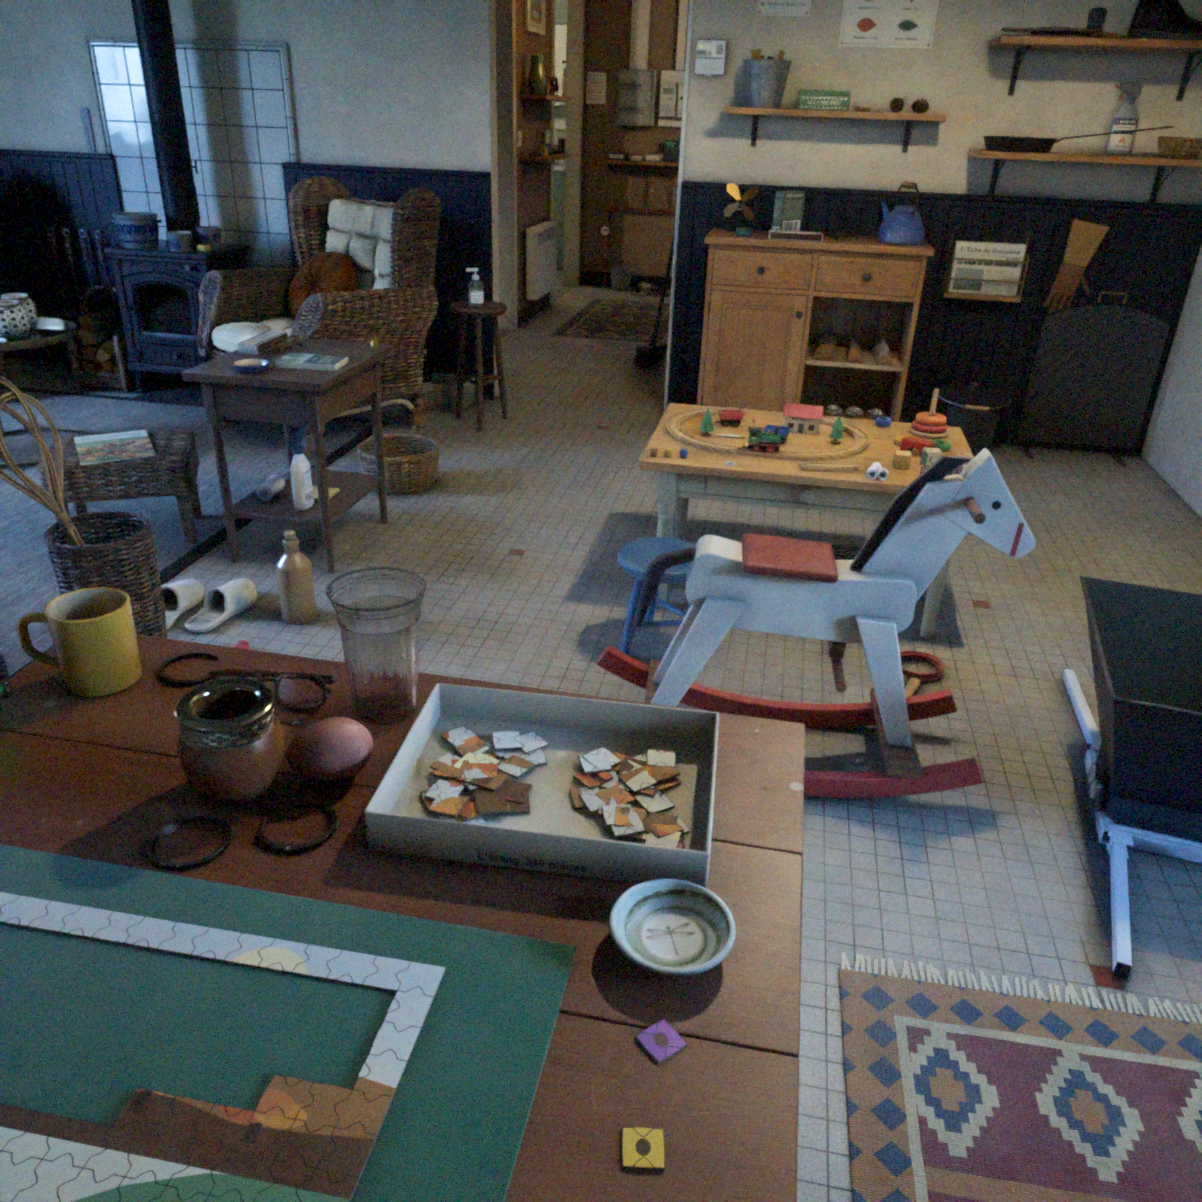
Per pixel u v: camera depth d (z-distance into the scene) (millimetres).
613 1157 603
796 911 794
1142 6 3555
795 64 3962
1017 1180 1338
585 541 3276
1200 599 2112
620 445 4223
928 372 4359
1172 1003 1623
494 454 4061
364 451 3685
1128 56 3735
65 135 4680
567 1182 588
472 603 2843
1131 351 4067
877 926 1757
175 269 4410
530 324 6503
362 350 3050
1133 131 3677
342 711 1033
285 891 796
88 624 1003
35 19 4471
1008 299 4075
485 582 2970
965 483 1868
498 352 4368
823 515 3559
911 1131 1398
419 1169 589
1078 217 3982
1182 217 3911
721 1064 664
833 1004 1599
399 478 3561
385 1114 619
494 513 3474
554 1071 655
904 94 3933
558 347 5907
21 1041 660
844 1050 1518
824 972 1659
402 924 764
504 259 6111
